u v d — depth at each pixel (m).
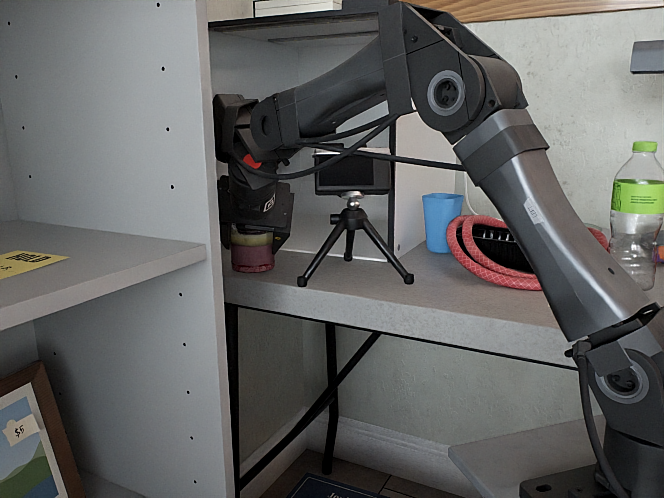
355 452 1.595
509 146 0.453
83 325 0.762
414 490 1.489
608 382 0.421
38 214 0.755
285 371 1.544
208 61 0.589
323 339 1.577
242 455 1.399
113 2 0.613
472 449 0.525
